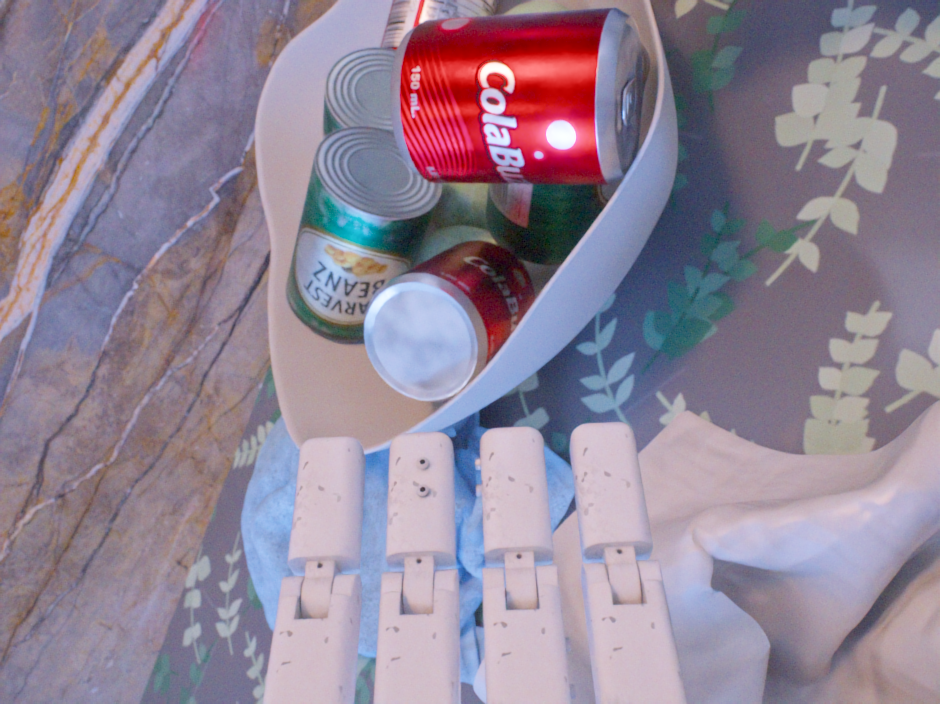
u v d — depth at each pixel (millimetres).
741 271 402
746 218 408
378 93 472
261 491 569
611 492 163
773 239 394
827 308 365
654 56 388
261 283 689
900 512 251
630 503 162
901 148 361
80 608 655
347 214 415
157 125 606
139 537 673
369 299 469
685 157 447
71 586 646
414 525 162
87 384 618
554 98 291
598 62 284
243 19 627
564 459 448
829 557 260
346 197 413
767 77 423
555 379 469
